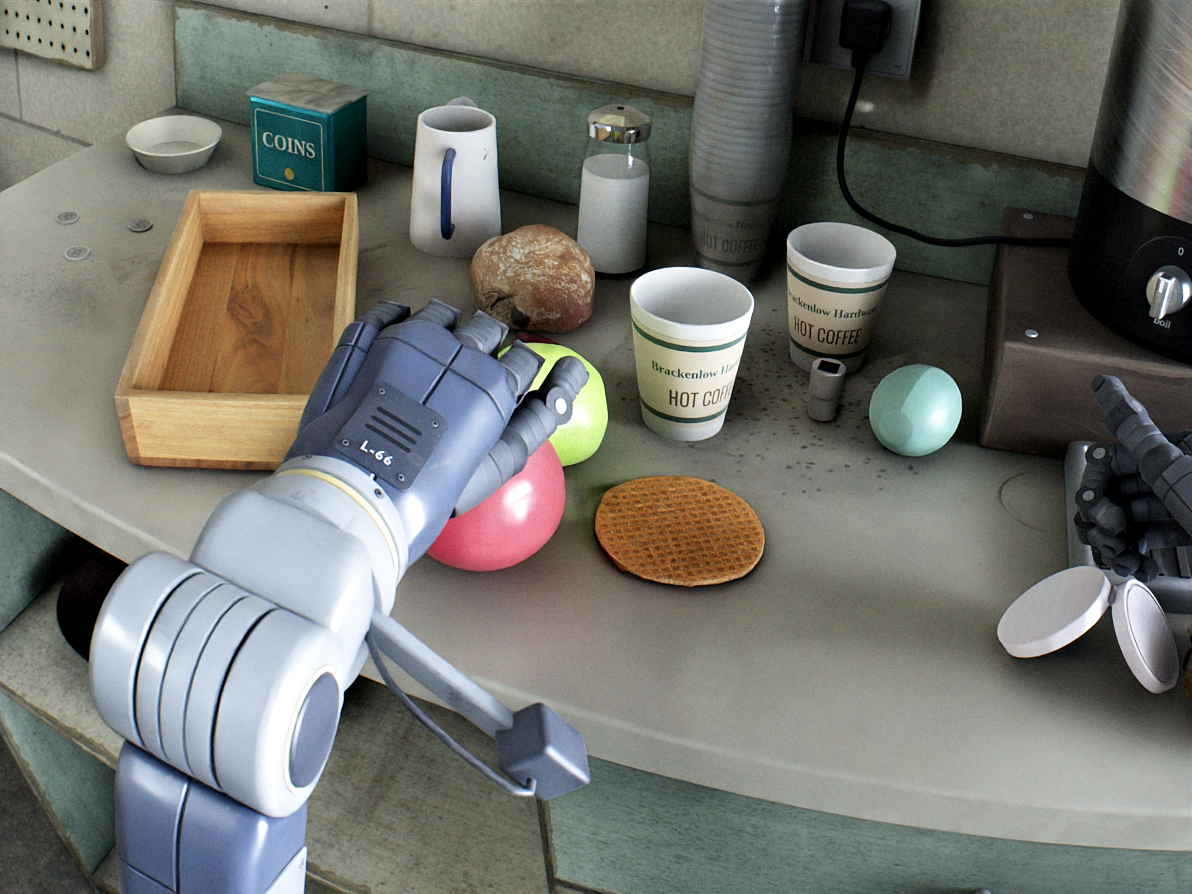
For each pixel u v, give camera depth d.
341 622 0.283
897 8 0.912
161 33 1.042
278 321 0.699
